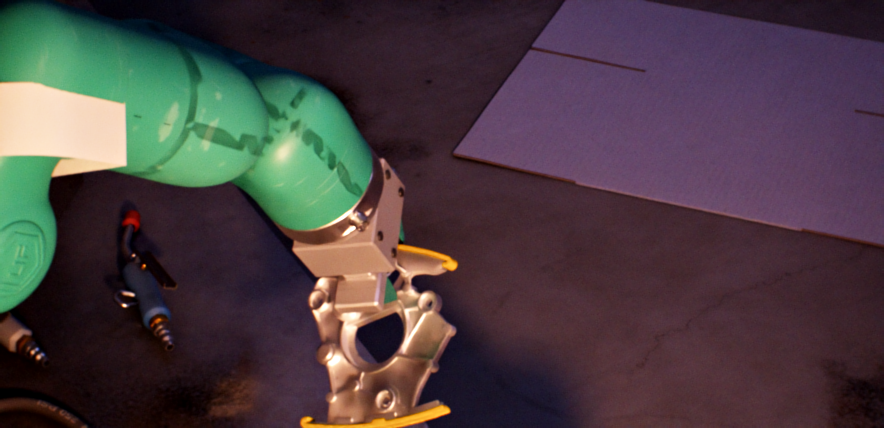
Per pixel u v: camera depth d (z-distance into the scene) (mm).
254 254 1692
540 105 3535
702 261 3144
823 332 2984
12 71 917
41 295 1654
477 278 3127
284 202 1129
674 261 3147
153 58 986
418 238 3223
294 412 1518
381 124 3516
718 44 3699
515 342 2990
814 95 3537
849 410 2833
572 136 3450
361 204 1164
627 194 3302
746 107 3511
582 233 3219
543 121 3491
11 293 946
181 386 1549
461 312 3056
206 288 1654
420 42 3754
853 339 2967
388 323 3039
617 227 3230
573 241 3201
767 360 2933
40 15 930
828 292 3066
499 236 3220
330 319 1310
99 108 947
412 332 1266
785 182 3311
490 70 3659
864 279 3090
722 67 3629
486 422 2840
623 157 3390
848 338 2970
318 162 1114
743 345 2965
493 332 3012
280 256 1689
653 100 3541
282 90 1111
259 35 3798
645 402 2864
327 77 3658
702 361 2937
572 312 3046
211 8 3895
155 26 1068
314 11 3870
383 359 2967
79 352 1588
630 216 3254
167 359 1577
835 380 2890
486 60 3690
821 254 3149
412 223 3259
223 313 1625
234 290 1651
